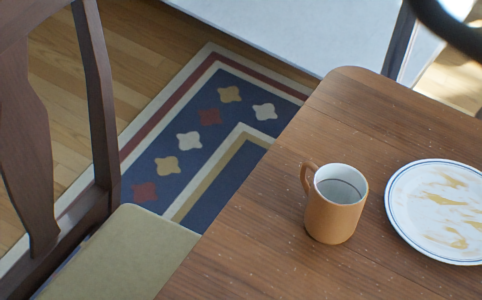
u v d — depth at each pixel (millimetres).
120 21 2888
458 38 361
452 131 1624
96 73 1600
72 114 2602
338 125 1600
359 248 1428
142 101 2669
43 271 1686
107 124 1682
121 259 1719
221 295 1340
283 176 1507
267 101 2723
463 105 2822
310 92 2770
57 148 2512
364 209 1481
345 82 1675
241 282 1360
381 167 1546
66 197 2398
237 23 2581
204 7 2610
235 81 2763
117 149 1747
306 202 1476
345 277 1388
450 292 1393
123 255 1726
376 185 1518
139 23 2893
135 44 2826
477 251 1432
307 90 2775
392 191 1490
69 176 2452
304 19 2628
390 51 2248
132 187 2446
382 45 2593
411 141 1595
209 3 2624
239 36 2547
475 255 1425
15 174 1525
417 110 1649
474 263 1411
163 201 2427
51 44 2781
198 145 2574
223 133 2616
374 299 1368
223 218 1434
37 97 1507
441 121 1637
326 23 2628
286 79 2796
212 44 2860
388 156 1565
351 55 2549
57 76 2695
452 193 1516
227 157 2557
